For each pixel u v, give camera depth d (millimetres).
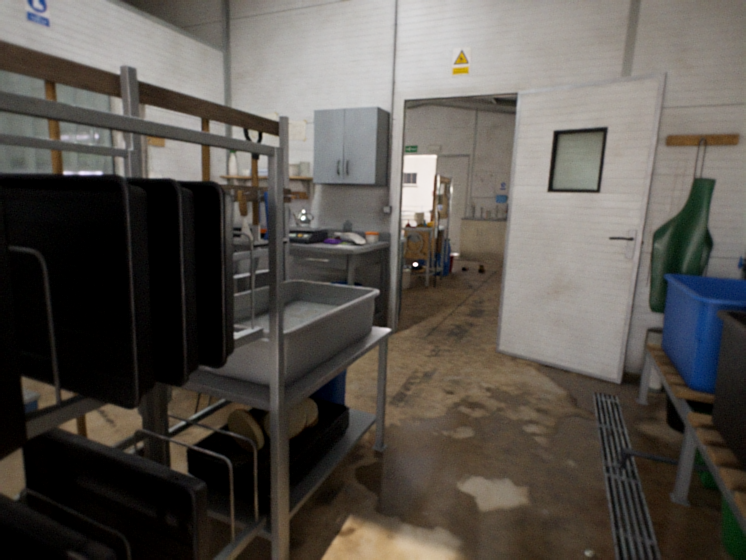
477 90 3463
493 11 3331
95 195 791
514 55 3320
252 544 1569
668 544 1634
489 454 2182
